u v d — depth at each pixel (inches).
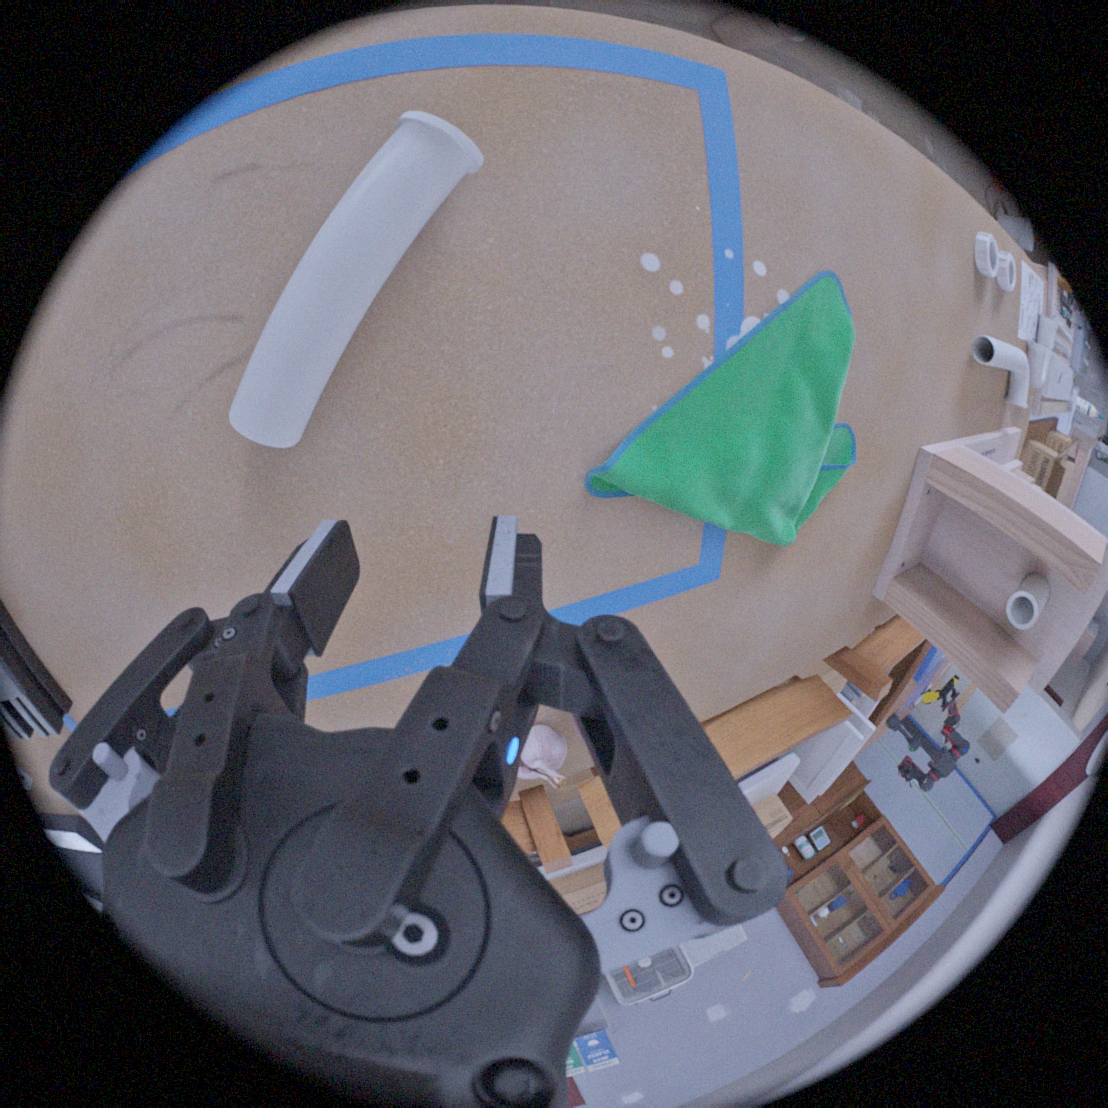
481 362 7.86
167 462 6.33
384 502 8.73
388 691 11.64
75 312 3.60
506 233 6.55
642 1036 63.31
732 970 75.88
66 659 6.83
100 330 4.19
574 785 67.21
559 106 5.15
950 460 13.23
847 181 7.16
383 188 4.36
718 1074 48.01
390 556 9.46
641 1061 56.34
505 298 7.29
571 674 3.08
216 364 5.89
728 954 80.43
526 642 3.01
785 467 11.16
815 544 14.84
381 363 7.20
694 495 10.89
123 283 3.99
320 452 7.66
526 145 5.56
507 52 4.09
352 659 10.61
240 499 7.45
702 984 74.22
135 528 6.59
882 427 12.82
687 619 14.32
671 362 9.11
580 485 10.14
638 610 13.19
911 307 10.24
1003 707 11.53
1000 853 68.10
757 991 68.23
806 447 11.18
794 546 14.37
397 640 10.78
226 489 7.21
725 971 76.13
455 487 9.13
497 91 4.67
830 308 9.32
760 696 22.08
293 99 3.45
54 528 5.38
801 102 5.51
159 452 6.15
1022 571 12.25
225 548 7.81
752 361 9.64
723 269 8.11
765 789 51.53
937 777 64.06
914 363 11.69
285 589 3.45
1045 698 69.50
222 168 3.75
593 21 3.80
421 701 2.31
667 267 7.80
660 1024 65.79
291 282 4.88
